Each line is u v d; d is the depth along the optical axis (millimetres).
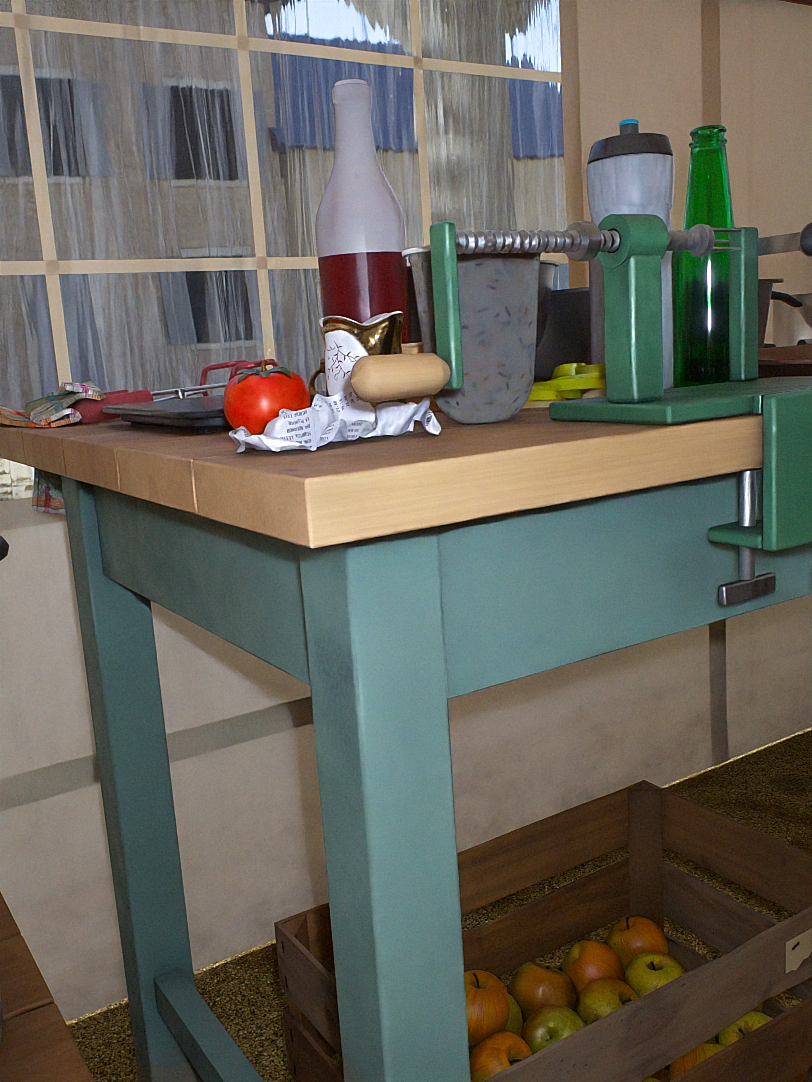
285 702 1406
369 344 698
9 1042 705
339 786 586
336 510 460
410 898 586
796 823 1673
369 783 561
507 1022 1069
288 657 656
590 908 1223
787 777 1842
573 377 766
